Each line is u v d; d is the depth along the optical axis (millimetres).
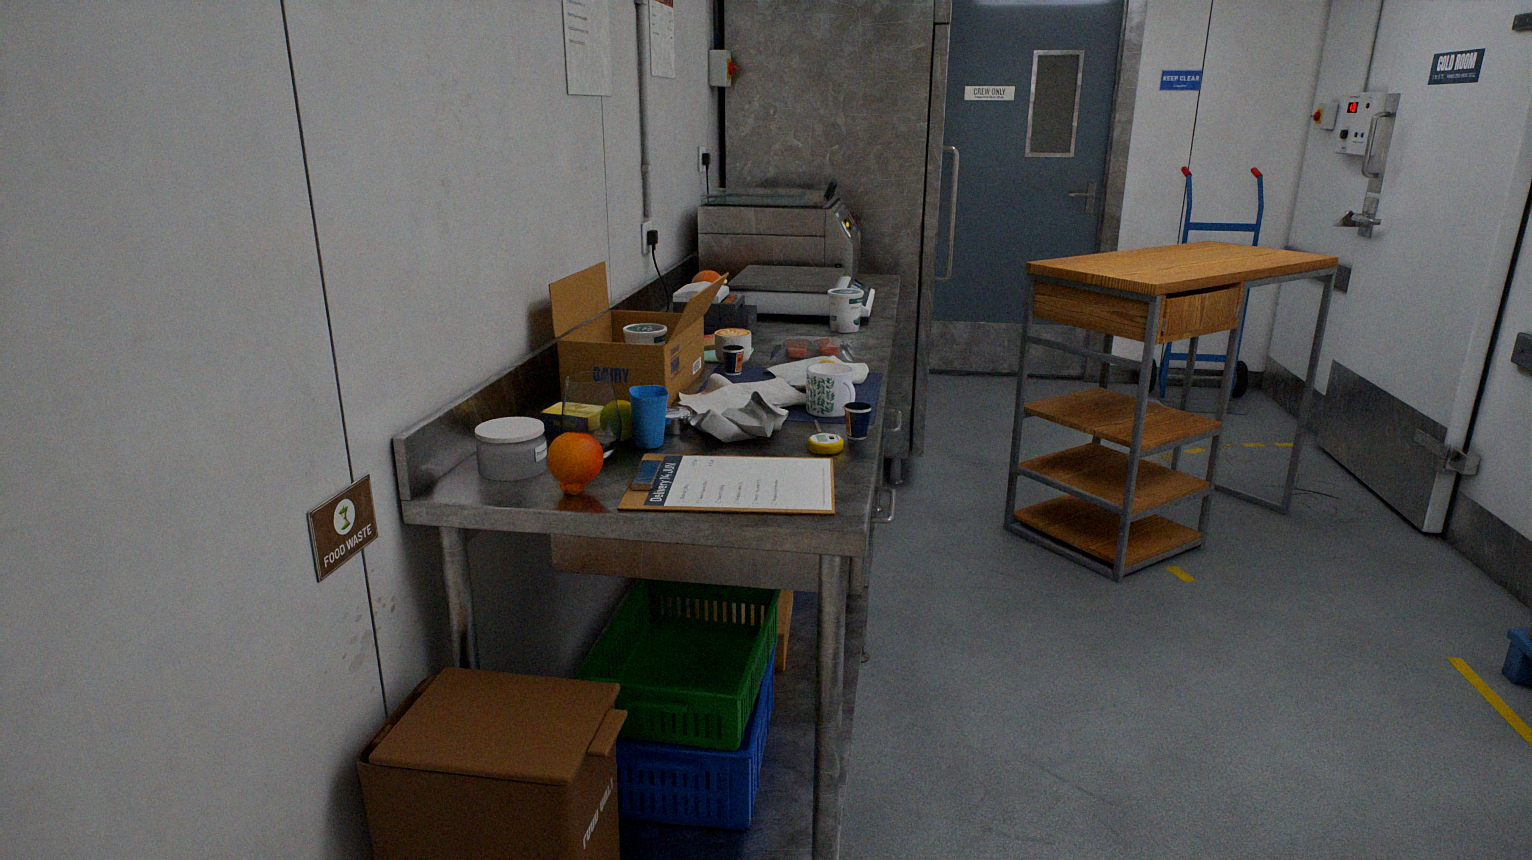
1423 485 3387
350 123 1237
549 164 1911
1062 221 5126
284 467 1142
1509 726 2346
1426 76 3520
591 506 1384
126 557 915
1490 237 3075
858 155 3421
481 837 1267
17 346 792
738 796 1642
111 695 907
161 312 942
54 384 828
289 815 1188
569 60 1978
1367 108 3997
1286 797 2098
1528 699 2455
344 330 1249
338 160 1216
